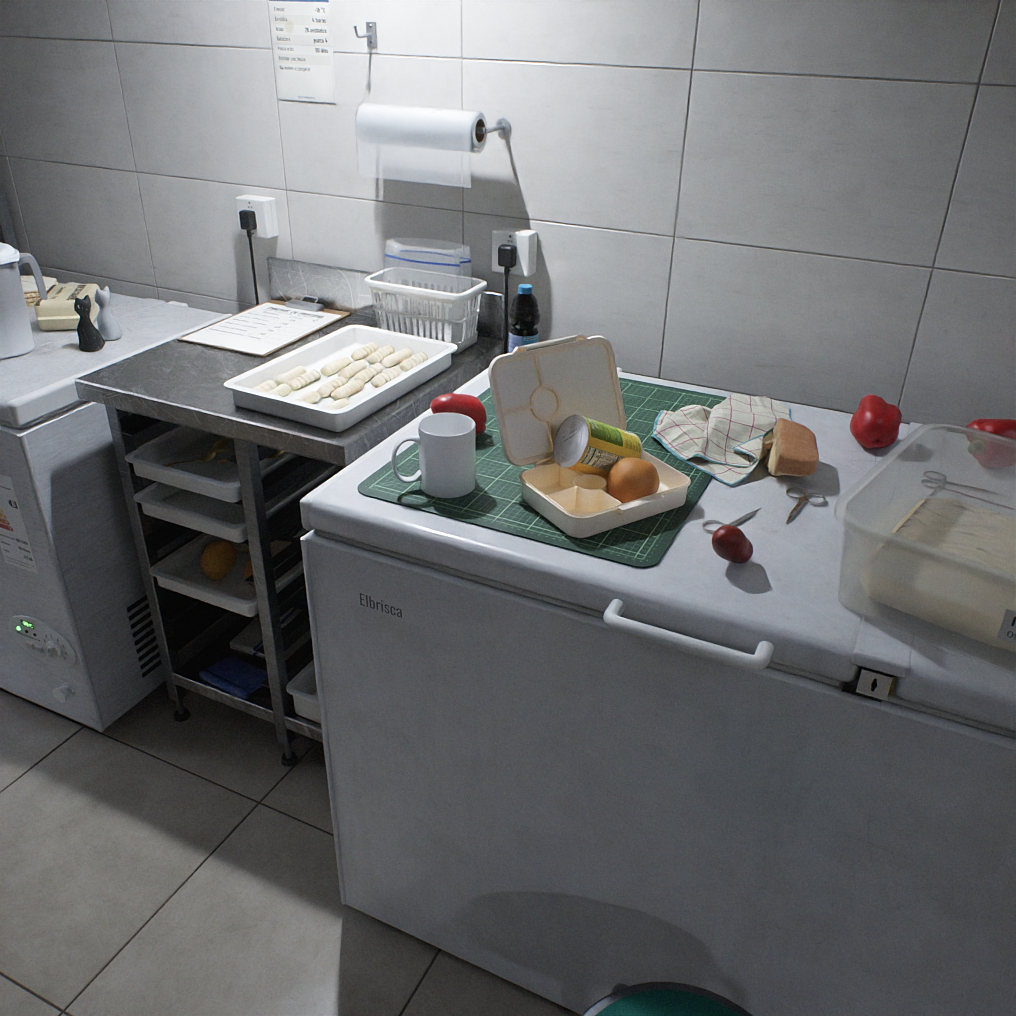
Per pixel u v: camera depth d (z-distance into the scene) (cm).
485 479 133.4
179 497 193.7
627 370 187.7
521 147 176.6
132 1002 157.8
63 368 185.0
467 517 123.7
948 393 162.0
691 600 108.2
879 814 108.1
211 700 224.8
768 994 130.6
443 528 121.6
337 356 183.7
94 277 244.8
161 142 214.6
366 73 184.0
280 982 161.4
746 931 126.9
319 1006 157.7
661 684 114.0
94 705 205.7
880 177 151.7
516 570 116.2
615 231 175.7
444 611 125.2
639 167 168.3
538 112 172.1
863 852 111.7
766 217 162.4
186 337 192.1
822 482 134.7
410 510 125.7
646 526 122.3
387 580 127.5
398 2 174.6
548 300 188.5
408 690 136.0
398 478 128.1
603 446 124.5
